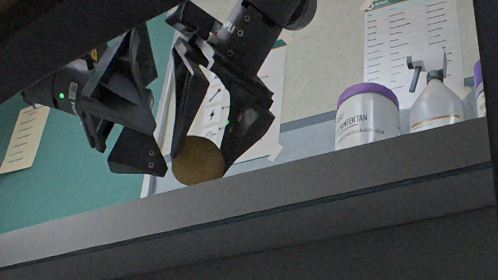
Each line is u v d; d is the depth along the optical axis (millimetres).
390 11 1484
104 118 671
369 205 445
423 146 434
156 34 1734
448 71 1345
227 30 690
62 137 1673
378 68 1412
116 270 517
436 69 1239
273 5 683
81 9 277
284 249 483
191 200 480
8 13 305
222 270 492
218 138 1473
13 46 291
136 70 759
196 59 696
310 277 464
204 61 701
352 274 454
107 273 521
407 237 454
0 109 1875
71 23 282
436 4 1448
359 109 1195
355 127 1179
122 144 741
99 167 1557
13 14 300
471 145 422
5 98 318
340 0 1560
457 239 440
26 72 305
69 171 1594
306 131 1396
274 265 479
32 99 731
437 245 443
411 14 1458
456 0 1436
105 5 276
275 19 690
